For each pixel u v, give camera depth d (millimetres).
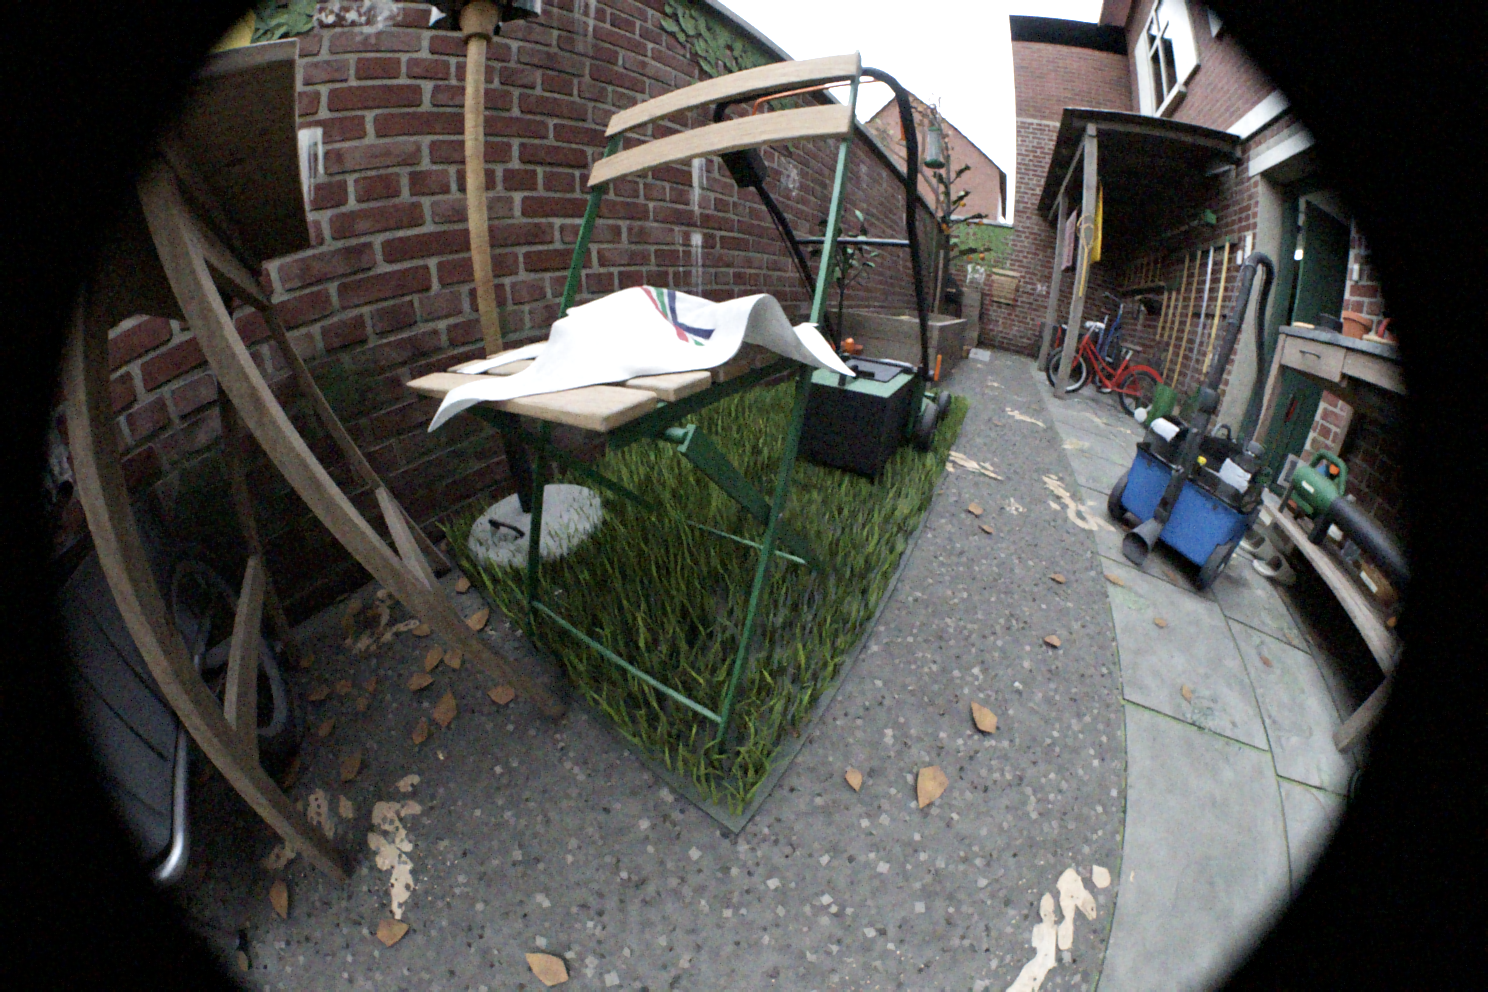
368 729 410
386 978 131
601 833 357
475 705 491
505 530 771
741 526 827
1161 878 170
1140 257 2551
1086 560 751
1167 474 661
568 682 539
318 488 197
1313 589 417
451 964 179
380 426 651
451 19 273
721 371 255
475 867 289
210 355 102
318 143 293
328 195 369
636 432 206
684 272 1227
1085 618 597
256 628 301
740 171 660
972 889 267
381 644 560
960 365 3023
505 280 777
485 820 344
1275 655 337
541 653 583
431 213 564
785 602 676
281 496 491
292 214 225
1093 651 526
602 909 277
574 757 442
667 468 1065
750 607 387
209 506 349
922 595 702
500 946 216
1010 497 1024
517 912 256
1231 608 503
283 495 494
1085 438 1547
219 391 276
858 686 542
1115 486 854
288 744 300
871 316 1982
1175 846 193
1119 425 1855
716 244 1293
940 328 1827
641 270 1088
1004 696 490
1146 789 284
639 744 420
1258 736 235
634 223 997
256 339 366
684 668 530
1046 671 513
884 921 259
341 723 403
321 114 262
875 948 234
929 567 772
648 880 312
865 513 944
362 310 536
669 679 536
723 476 274
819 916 274
